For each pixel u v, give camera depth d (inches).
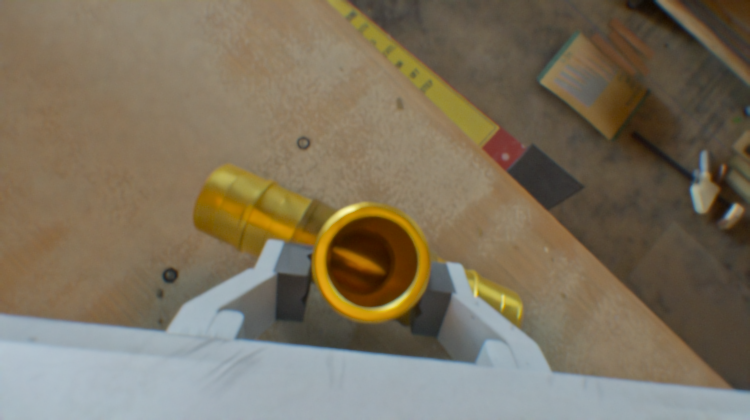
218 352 2.44
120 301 6.14
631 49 51.32
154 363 2.28
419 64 21.46
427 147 7.02
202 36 6.93
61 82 6.57
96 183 6.37
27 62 6.56
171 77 6.76
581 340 6.75
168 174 6.50
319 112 6.93
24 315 5.97
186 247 6.35
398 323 6.50
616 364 6.74
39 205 6.23
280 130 6.80
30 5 6.72
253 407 2.14
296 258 4.06
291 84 6.95
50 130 6.43
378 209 3.54
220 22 7.01
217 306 3.17
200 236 6.41
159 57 6.79
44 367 2.15
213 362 2.35
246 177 5.41
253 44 7.01
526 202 7.05
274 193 5.36
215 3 7.05
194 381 2.22
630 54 51.01
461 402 2.38
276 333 6.29
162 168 6.51
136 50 6.77
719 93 51.59
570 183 19.76
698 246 47.91
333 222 3.49
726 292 47.33
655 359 6.83
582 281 6.92
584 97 47.21
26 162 6.32
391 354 6.41
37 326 2.41
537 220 7.01
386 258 6.18
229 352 2.46
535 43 50.08
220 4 7.05
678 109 50.62
